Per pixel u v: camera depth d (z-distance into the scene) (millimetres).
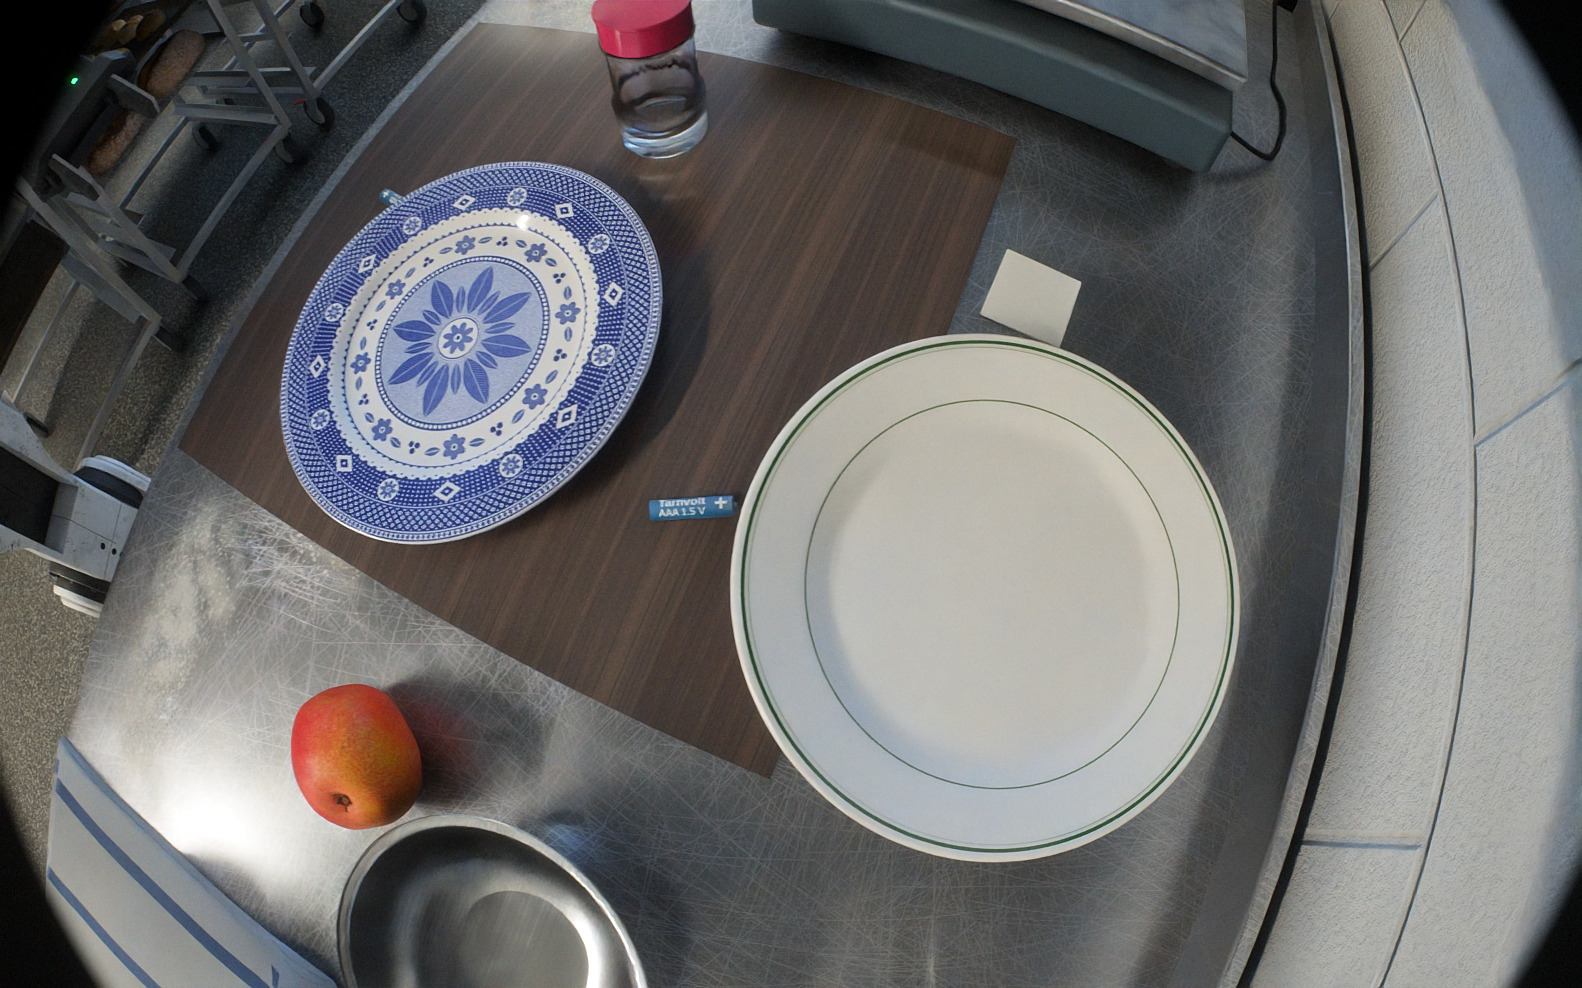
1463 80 307
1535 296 239
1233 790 359
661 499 407
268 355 439
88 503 603
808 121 492
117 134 977
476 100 508
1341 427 381
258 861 337
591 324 423
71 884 304
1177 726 350
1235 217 480
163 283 1547
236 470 412
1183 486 389
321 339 420
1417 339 365
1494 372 274
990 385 407
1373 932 233
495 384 419
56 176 289
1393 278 408
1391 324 403
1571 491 197
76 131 297
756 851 354
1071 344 441
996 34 443
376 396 418
